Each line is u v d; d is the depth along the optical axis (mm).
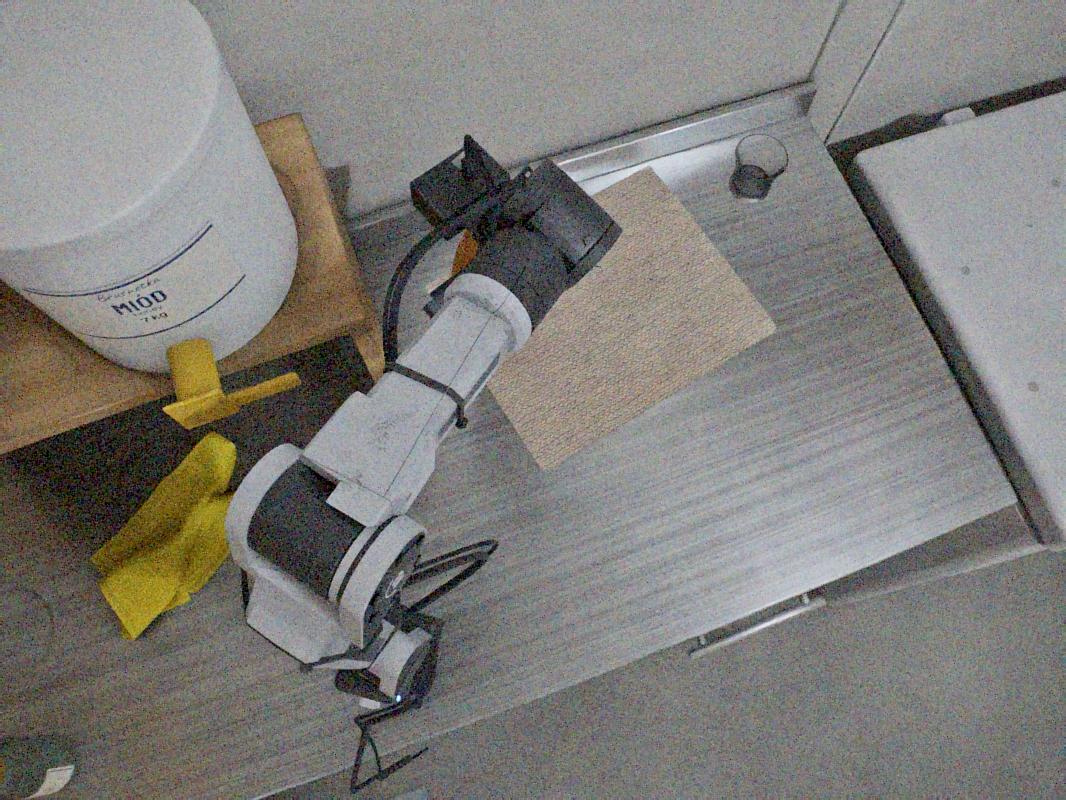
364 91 746
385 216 917
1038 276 964
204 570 839
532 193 520
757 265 954
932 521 857
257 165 530
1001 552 1000
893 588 1336
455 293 495
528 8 722
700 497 866
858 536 853
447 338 478
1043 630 1646
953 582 1680
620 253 955
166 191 437
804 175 995
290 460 438
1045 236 982
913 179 1006
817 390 905
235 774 776
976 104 1200
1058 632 1644
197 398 542
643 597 833
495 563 844
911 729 1586
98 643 815
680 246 958
